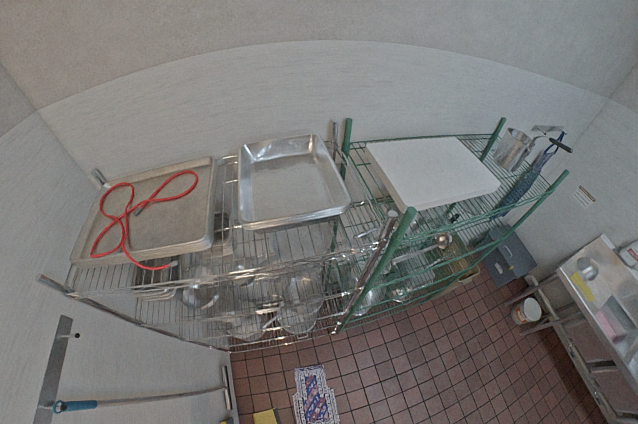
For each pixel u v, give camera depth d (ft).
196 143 2.236
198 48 1.533
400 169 2.249
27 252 1.107
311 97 2.202
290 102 2.191
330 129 2.575
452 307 6.517
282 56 1.799
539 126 3.404
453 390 4.775
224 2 1.311
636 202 2.995
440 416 4.337
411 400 4.746
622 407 2.212
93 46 1.157
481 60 2.140
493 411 4.152
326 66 1.971
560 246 5.363
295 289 5.155
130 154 2.038
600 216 3.963
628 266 3.032
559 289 5.373
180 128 2.042
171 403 2.397
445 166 2.319
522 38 1.916
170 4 1.183
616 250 3.356
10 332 0.815
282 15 1.516
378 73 2.131
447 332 5.980
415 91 2.385
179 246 1.491
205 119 2.064
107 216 1.691
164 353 2.778
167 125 1.966
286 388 5.086
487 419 4.038
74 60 1.156
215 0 1.278
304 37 1.712
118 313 1.895
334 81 2.115
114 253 1.461
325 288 6.755
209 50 1.579
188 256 3.815
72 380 1.158
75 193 1.779
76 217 1.759
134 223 1.672
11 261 0.954
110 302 2.024
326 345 5.933
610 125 3.324
